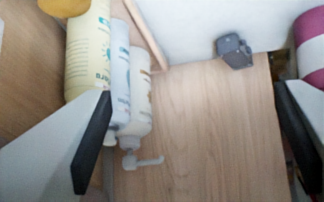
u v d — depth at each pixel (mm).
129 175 790
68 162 79
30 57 612
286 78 1604
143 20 688
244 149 745
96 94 105
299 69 676
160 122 813
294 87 96
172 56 821
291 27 731
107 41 601
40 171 72
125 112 638
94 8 609
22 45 596
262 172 721
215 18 708
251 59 766
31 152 79
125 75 663
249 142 748
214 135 771
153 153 793
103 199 755
